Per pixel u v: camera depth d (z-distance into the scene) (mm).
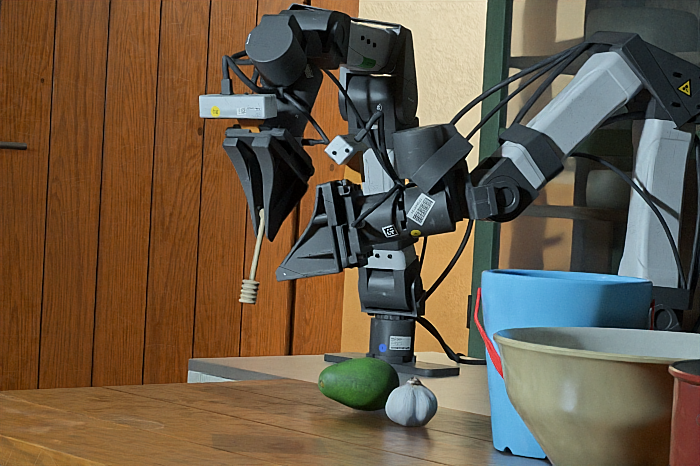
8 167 3681
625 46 1989
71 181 3780
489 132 3085
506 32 3068
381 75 2319
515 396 1395
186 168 3968
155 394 1927
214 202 4023
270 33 1993
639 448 1329
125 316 3887
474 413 1912
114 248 3859
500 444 1639
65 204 3774
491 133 3081
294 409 1864
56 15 3735
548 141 1988
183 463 1480
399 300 2381
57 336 3780
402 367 2373
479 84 4785
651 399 1307
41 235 3741
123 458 1490
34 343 3745
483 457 1601
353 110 2274
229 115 1961
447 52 4700
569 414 1340
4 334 3698
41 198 3736
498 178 1962
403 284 2369
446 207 1942
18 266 3710
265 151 1973
